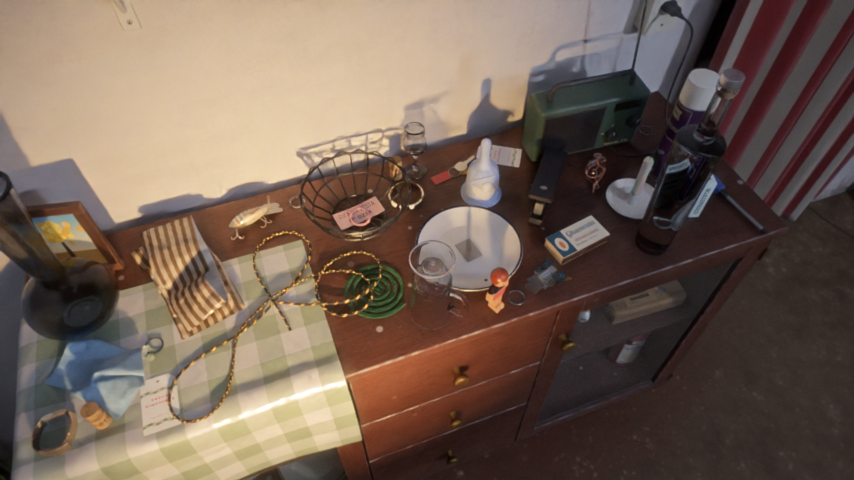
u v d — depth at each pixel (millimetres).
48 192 1009
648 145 1235
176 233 1042
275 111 1049
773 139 1571
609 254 1062
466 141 1241
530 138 1170
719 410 1713
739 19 1164
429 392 1098
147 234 1043
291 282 1022
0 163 939
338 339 956
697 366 1797
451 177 1173
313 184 1164
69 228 947
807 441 1660
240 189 1157
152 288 1014
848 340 1853
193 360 927
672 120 1069
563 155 1149
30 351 936
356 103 1100
